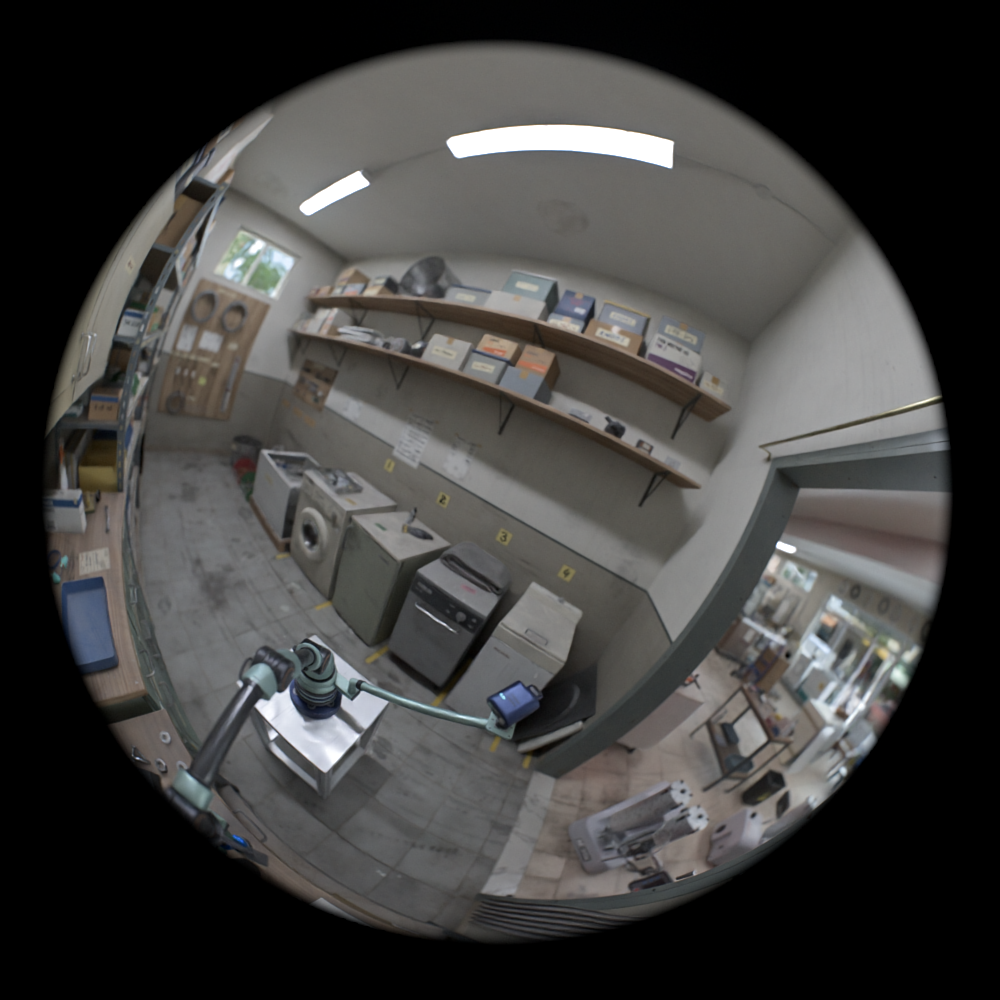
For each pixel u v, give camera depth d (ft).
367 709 2.043
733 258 2.321
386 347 6.502
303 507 5.768
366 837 1.182
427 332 6.777
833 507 5.799
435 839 1.560
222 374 6.500
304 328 7.882
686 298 4.270
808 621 11.482
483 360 5.161
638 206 2.536
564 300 4.739
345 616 5.354
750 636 11.426
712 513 3.890
